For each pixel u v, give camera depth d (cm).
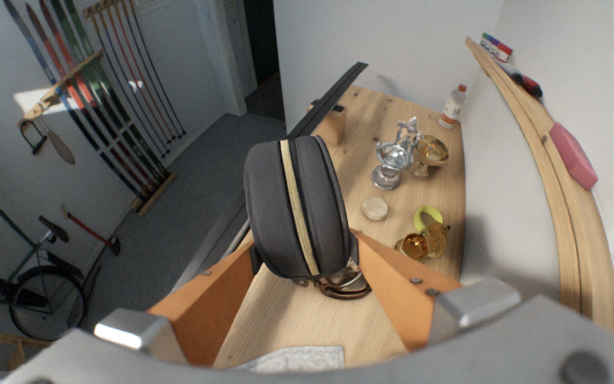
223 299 6.9
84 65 59.2
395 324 6.1
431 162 41.7
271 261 12.3
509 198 26.8
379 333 30.4
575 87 9.7
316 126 41.6
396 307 6.1
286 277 15.6
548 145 10.4
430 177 48.7
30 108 36.7
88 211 107.2
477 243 33.5
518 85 20.6
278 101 229.1
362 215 42.9
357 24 59.7
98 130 89.4
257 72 242.7
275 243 11.2
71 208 90.9
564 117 13.3
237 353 28.6
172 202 151.8
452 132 60.1
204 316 5.3
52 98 48.4
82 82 63.9
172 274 119.7
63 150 73.3
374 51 66.1
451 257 37.1
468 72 53.7
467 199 44.5
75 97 63.8
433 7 42.0
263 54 235.1
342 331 30.9
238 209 31.2
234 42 177.5
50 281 72.1
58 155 70.3
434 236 33.2
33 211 56.6
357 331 30.8
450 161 52.2
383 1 48.3
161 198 154.3
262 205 10.9
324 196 11.1
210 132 200.4
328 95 48.5
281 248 11.4
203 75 166.9
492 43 28.2
